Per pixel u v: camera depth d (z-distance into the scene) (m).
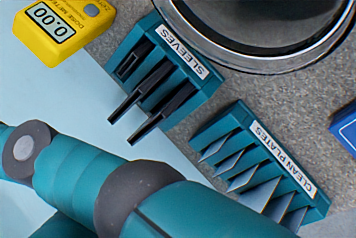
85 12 0.403
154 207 0.062
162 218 0.059
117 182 0.071
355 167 0.320
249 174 0.366
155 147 0.462
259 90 0.354
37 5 0.392
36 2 0.396
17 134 0.094
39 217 0.381
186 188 0.064
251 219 0.055
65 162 0.081
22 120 0.424
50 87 0.454
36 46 0.384
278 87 0.339
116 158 0.077
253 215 0.057
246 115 0.365
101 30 0.420
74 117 0.446
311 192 0.348
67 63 0.477
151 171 0.070
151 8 0.392
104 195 0.071
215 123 0.377
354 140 0.290
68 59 0.480
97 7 0.408
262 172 0.366
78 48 0.404
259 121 0.367
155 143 0.465
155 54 0.371
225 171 0.365
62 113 0.443
